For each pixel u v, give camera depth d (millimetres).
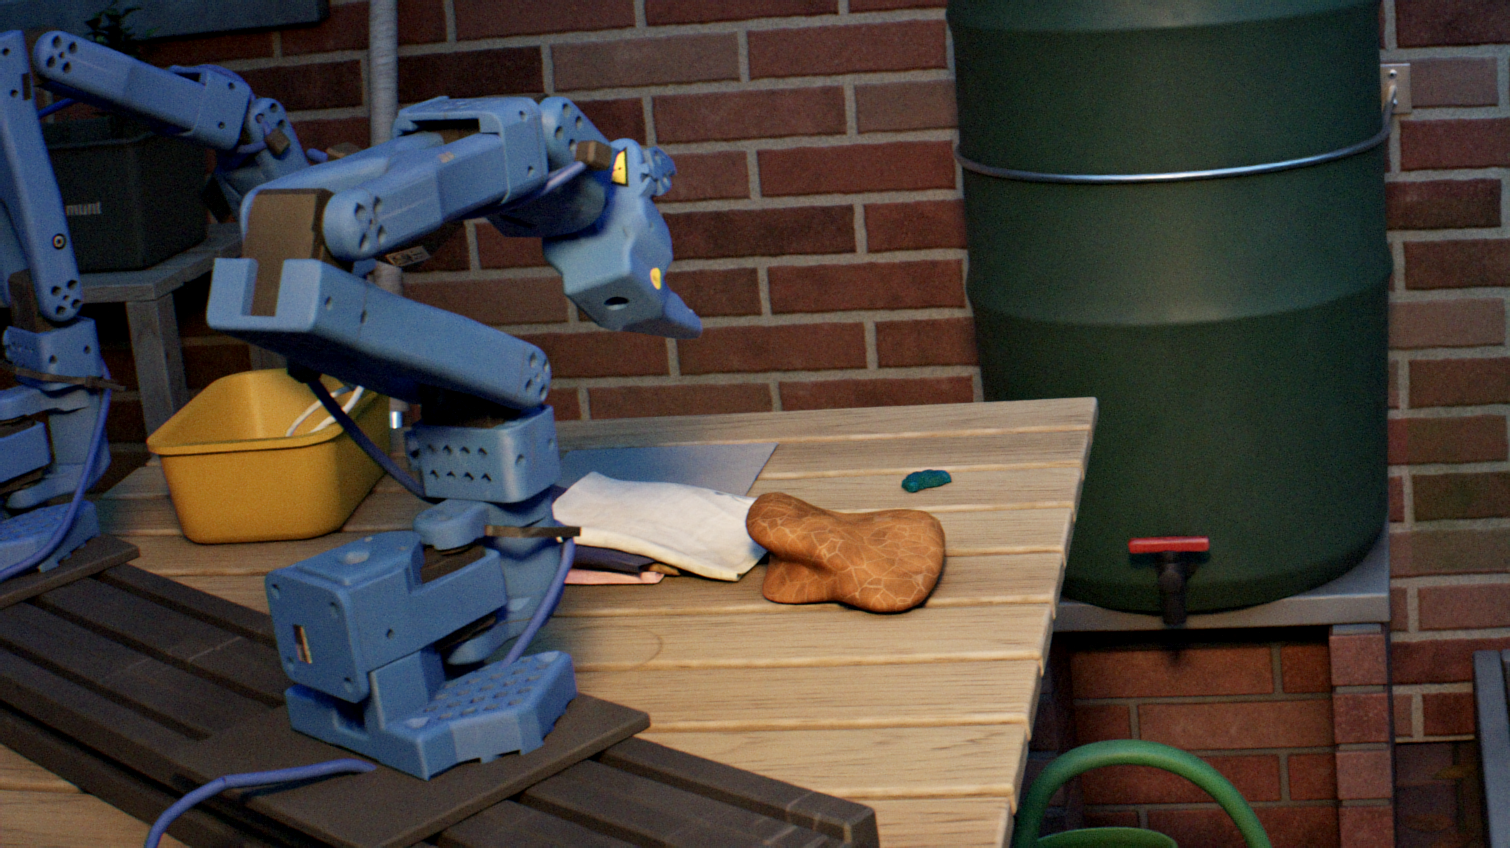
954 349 2415
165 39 2301
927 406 1356
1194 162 1944
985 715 919
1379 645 2090
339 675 737
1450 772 2454
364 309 710
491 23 2314
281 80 2319
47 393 979
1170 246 1958
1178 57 1921
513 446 802
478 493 807
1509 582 2494
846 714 919
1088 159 1944
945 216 2381
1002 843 811
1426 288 2414
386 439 1233
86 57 965
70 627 889
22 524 953
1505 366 2437
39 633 880
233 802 747
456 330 756
